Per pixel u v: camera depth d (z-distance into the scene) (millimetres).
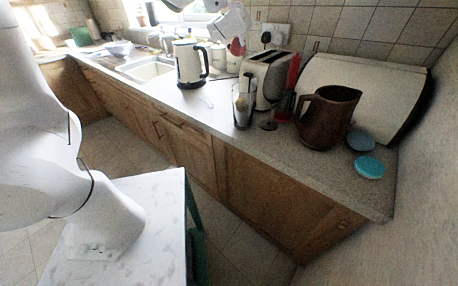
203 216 1268
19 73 189
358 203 392
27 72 198
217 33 634
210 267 1026
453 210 234
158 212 525
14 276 1012
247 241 1127
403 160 449
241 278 980
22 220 199
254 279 974
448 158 295
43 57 1641
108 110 2169
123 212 420
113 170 1644
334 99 488
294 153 514
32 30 1826
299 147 532
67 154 269
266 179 654
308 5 713
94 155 1815
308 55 817
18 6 1682
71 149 285
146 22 1624
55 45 2019
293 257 889
